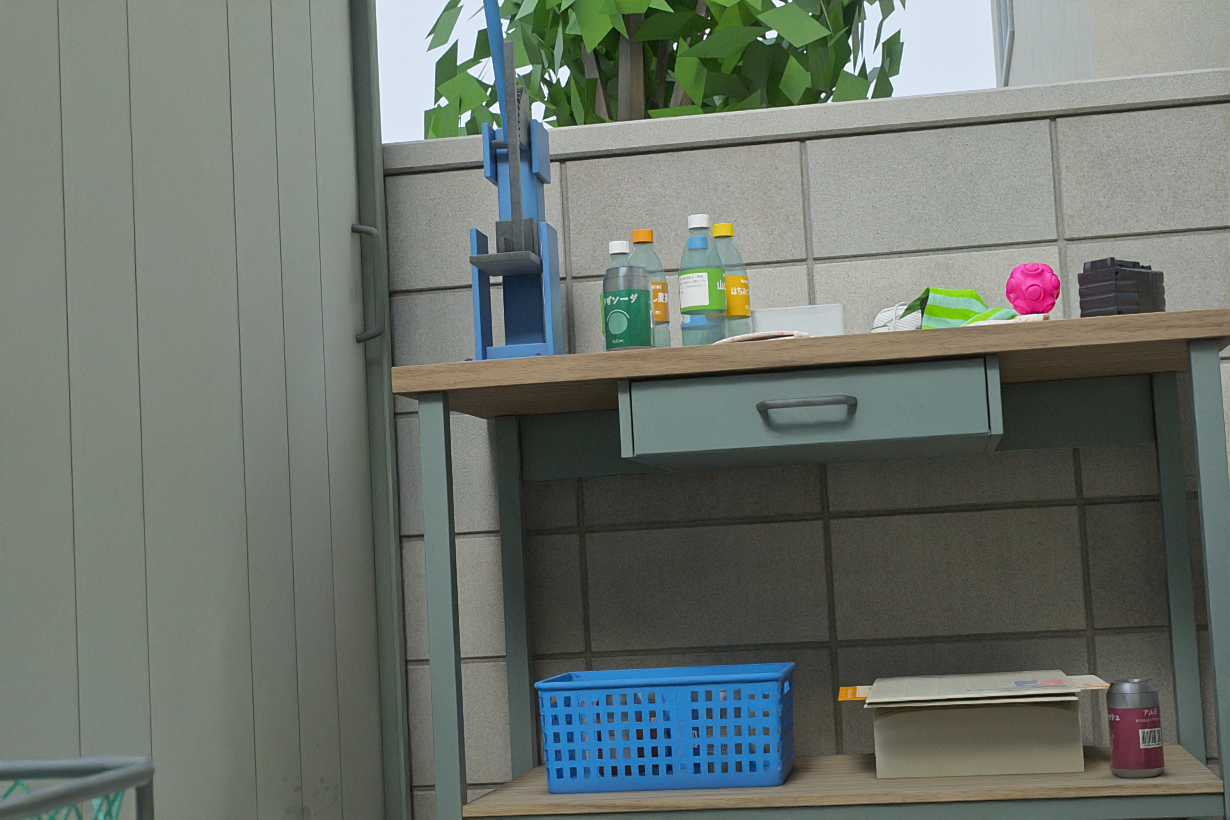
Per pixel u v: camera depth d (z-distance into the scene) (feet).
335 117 10.084
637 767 8.634
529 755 9.917
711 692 8.812
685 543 10.108
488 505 10.296
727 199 10.201
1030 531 9.817
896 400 8.257
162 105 7.558
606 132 10.296
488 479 10.306
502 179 9.428
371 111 10.396
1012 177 9.962
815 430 8.305
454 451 10.348
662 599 10.107
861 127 10.074
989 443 8.843
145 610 7.083
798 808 8.223
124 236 7.118
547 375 8.451
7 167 6.242
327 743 9.292
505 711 10.203
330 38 10.089
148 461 7.187
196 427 7.687
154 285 7.363
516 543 10.007
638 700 8.944
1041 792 8.039
